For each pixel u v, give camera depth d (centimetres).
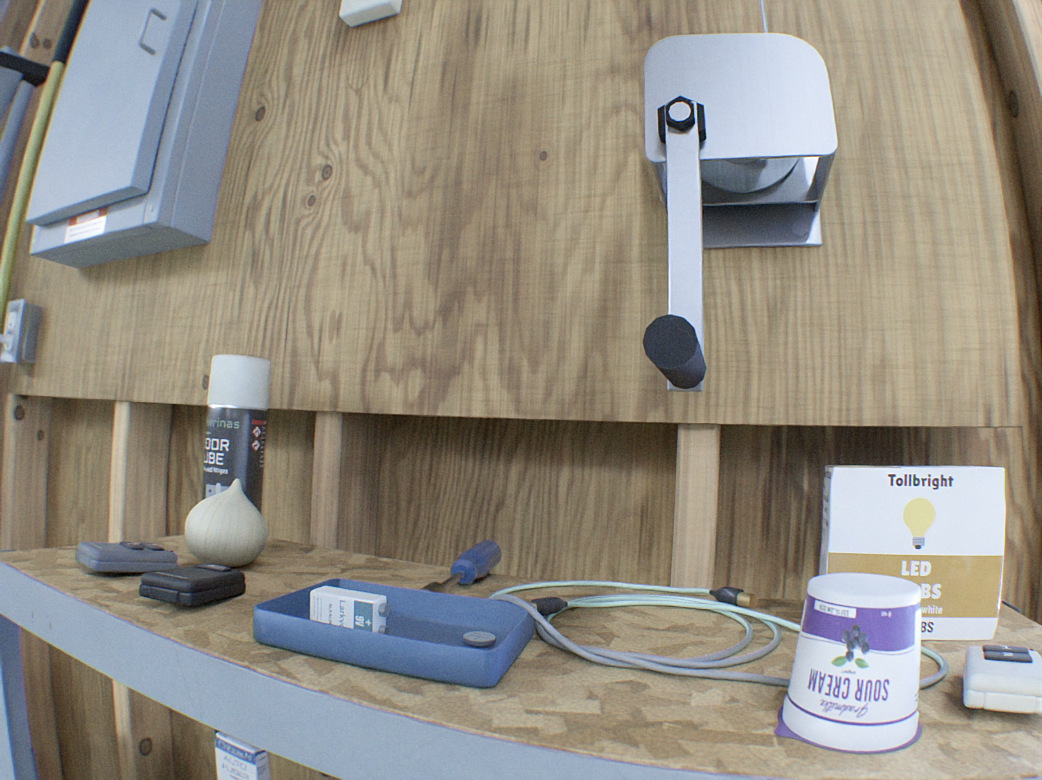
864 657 21.4
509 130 62.0
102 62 73.4
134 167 65.3
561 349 57.2
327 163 70.0
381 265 65.2
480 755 23.1
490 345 59.7
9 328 86.9
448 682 28.6
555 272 58.3
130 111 67.8
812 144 39.9
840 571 36.7
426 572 54.9
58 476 98.6
